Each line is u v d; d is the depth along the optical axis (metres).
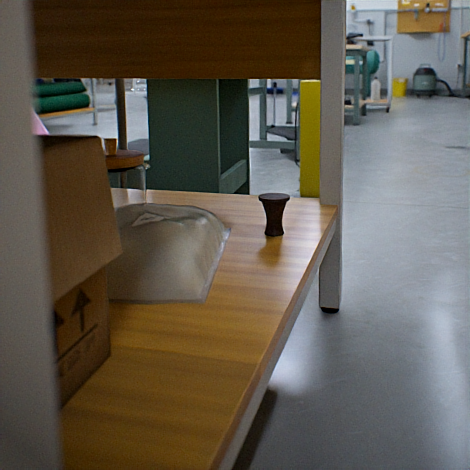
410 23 7.912
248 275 0.667
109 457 0.359
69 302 0.416
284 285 0.637
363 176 2.294
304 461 0.651
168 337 0.517
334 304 1.029
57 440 0.185
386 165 2.540
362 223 1.620
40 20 1.127
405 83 7.736
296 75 1.021
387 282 1.183
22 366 0.167
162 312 0.569
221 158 1.762
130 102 6.769
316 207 0.982
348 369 0.847
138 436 0.379
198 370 0.461
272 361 0.532
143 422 0.394
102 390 0.433
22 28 0.162
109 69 1.107
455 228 1.568
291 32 1.011
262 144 2.674
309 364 0.861
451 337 0.945
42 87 3.660
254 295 0.610
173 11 1.058
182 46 1.064
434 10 7.754
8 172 0.158
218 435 0.380
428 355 0.887
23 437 0.168
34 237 0.170
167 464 0.353
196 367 0.465
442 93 7.972
